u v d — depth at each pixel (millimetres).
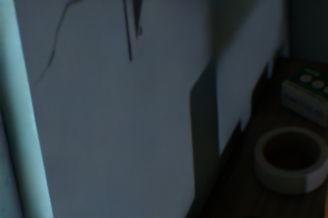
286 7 1073
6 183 525
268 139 887
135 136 645
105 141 592
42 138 503
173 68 700
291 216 811
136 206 672
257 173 869
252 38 931
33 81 481
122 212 646
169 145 723
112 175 615
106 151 597
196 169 810
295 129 892
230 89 878
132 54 606
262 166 850
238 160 909
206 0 754
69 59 519
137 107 639
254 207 836
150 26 636
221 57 828
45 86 496
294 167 876
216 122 848
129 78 614
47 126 507
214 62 808
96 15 544
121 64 596
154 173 699
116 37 580
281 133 893
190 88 751
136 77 627
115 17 573
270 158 899
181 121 743
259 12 943
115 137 608
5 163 520
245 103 948
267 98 1004
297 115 958
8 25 458
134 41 605
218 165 882
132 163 648
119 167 625
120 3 577
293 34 1119
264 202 839
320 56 1111
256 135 942
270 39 1015
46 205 532
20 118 498
